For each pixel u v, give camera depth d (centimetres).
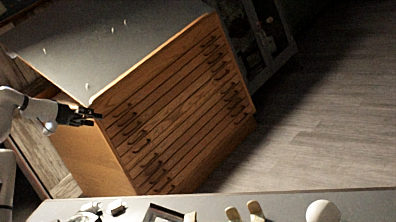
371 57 418.0
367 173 297.8
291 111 395.1
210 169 363.9
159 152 326.8
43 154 371.1
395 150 305.4
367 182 291.2
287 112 396.2
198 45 345.8
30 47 315.8
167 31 335.2
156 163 325.6
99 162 325.8
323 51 465.0
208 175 362.8
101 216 207.8
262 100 430.5
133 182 313.6
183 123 339.8
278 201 170.9
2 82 348.1
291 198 169.5
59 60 310.3
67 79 300.6
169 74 329.5
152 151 322.9
